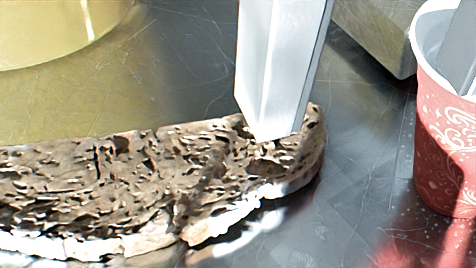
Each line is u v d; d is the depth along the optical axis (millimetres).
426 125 351
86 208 353
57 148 372
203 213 357
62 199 355
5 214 345
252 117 108
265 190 369
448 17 359
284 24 93
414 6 417
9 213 346
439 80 310
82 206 354
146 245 352
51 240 338
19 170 361
